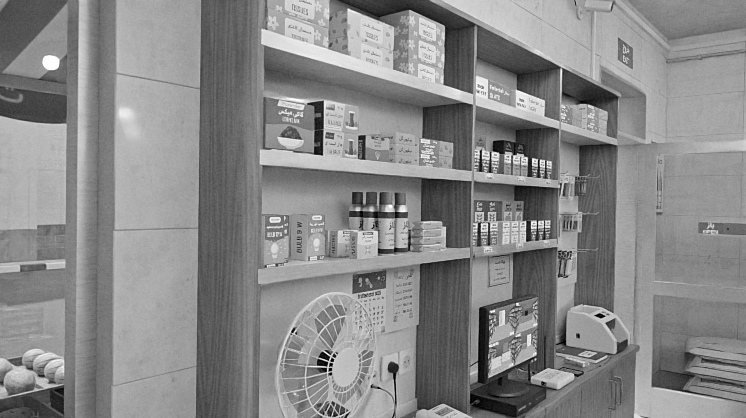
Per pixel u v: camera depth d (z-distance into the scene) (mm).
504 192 2541
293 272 1298
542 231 2412
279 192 1530
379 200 1706
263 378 1518
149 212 1258
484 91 2027
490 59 2348
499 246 2073
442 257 1780
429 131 2018
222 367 1287
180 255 1319
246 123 1230
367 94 1801
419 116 2022
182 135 1316
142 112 1240
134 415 1242
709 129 4623
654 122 4540
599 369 2592
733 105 4515
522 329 2168
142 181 1243
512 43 2109
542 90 2529
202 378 1339
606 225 3146
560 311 3111
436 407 1913
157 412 1284
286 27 1308
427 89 1695
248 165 1225
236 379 1253
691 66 4707
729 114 4533
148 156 1253
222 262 1287
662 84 4706
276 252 1275
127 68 1212
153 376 1277
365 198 1805
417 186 2023
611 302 3128
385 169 1549
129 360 1230
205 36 1330
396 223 1653
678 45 4770
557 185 2458
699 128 4670
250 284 1221
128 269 1224
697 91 4679
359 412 1826
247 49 1228
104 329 1229
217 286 1299
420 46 1717
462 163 1931
